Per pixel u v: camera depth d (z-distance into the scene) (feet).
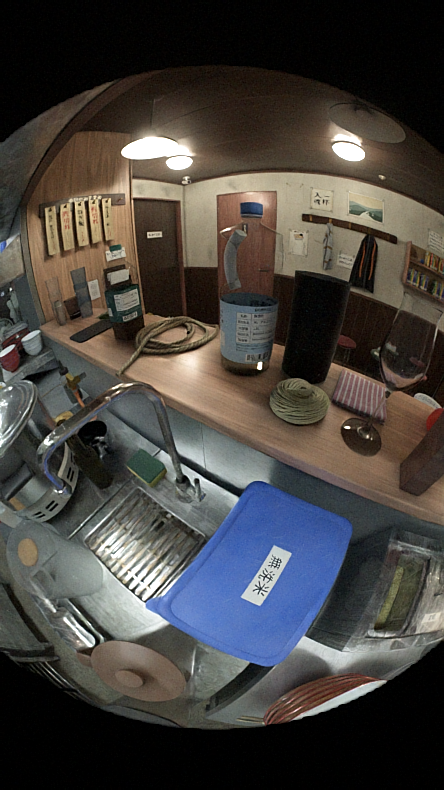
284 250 6.260
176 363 1.454
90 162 1.540
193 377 1.321
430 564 0.433
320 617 0.672
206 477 1.756
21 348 2.508
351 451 0.854
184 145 2.545
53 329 2.413
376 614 0.371
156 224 6.587
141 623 0.723
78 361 2.150
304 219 5.031
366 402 1.070
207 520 1.377
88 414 0.581
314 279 0.848
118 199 2.609
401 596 0.434
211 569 0.712
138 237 6.311
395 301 4.874
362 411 1.005
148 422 1.775
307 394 1.023
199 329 1.912
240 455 1.230
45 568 0.864
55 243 2.165
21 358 2.678
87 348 1.748
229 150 2.945
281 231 5.825
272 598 0.583
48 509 1.122
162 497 1.516
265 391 1.205
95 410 0.600
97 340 1.871
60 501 1.227
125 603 0.829
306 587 0.599
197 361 1.467
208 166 4.200
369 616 0.369
